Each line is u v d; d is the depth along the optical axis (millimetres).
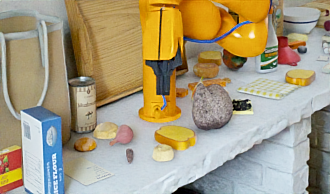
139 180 1720
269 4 2026
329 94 2339
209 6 1998
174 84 2087
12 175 1679
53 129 1588
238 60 2490
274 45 2479
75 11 2131
